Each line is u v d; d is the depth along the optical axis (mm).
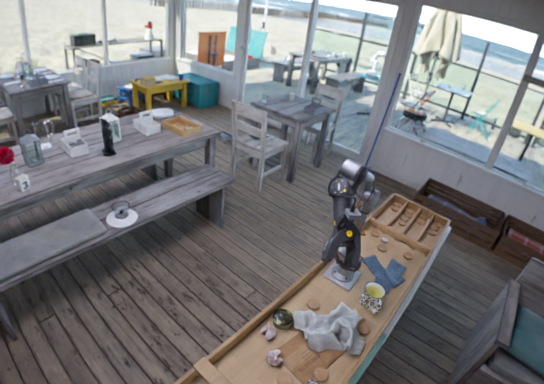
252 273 2474
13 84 3472
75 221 1985
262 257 2633
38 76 3388
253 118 3063
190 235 2755
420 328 2171
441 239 1827
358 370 1108
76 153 2150
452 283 2579
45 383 1540
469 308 2353
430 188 3756
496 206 3290
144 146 2394
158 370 1738
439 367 1915
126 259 2429
